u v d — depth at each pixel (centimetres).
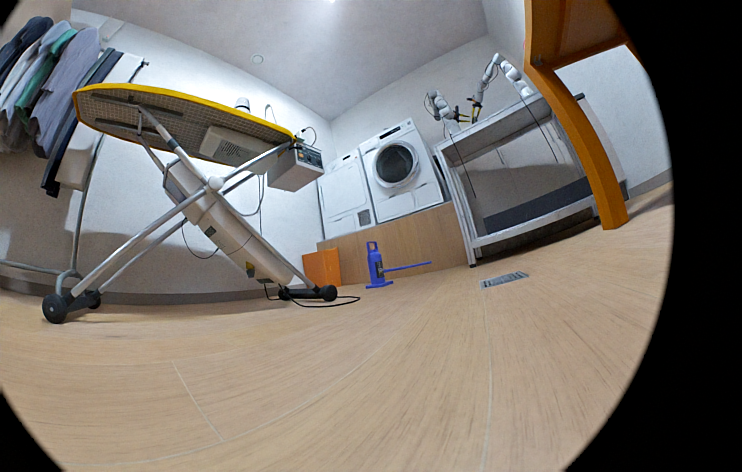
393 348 24.7
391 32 172.5
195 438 7.8
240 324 53.7
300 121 262.8
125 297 77.6
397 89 243.4
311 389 17.1
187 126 85.8
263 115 211.5
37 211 45.3
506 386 7.8
